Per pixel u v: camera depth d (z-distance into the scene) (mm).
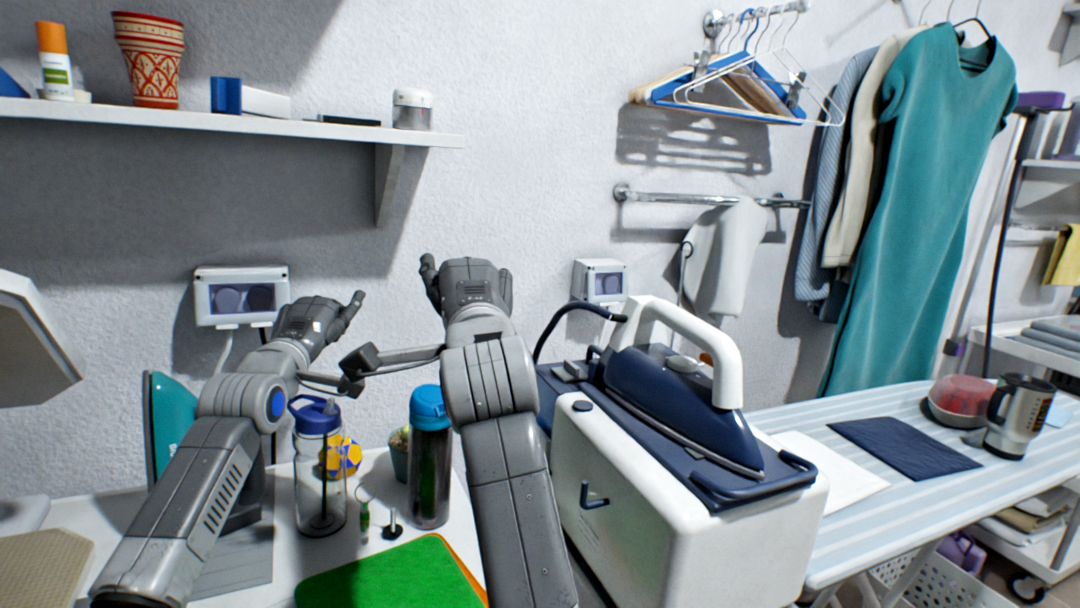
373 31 864
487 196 1029
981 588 1545
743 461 564
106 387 847
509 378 379
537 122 1029
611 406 696
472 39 933
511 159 1028
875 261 1248
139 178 787
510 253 1085
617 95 1085
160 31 676
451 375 376
